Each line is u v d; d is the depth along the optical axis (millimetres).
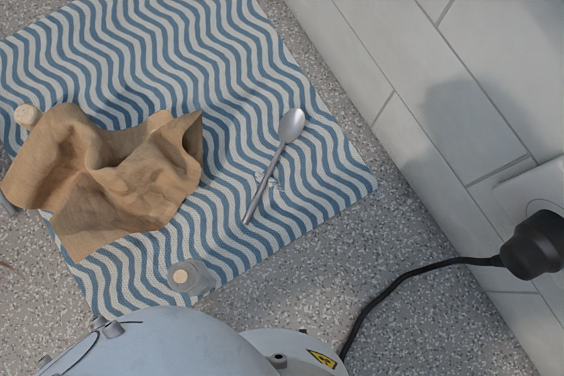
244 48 516
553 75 238
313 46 519
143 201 454
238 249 473
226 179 487
